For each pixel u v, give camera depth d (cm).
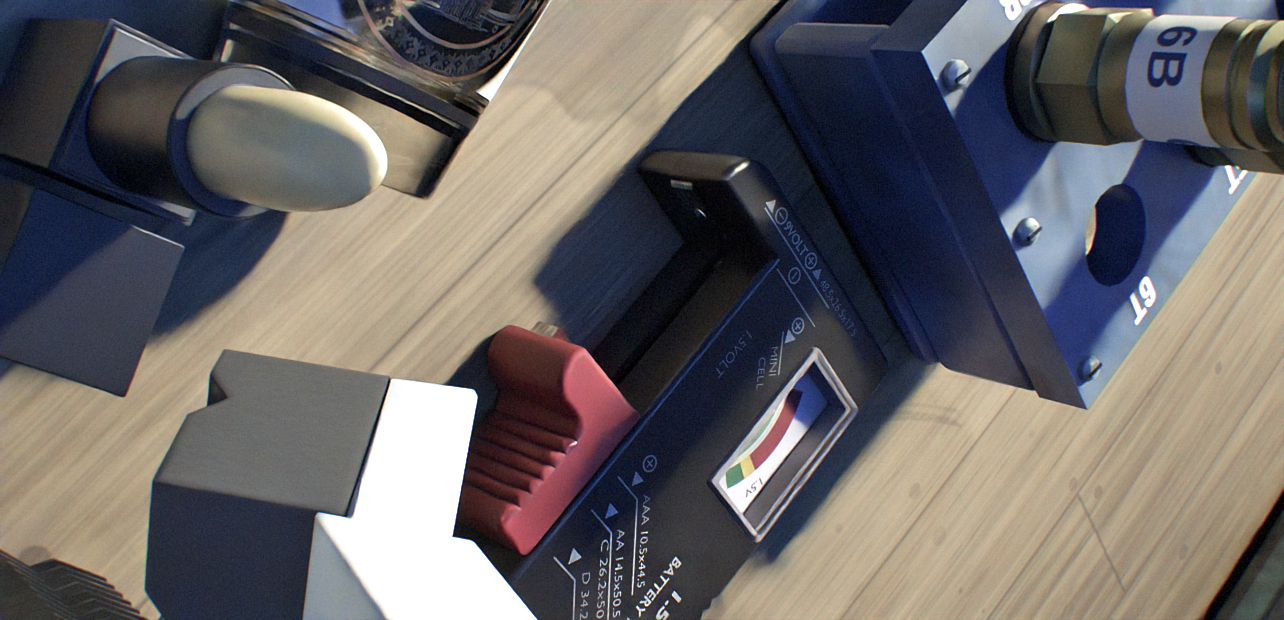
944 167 26.5
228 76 15.4
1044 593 37.2
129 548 22.3
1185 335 39.3
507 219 25.6
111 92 16.8
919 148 26.5
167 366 22.3
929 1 25.6
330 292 23.7
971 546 35.0
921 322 31.1
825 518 31.7
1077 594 38.2
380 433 7.8
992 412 34.7
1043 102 25.7
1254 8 30.5
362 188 14.1
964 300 29.3
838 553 32.2
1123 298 29.2
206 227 22.3
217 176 15.0
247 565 7.2
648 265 27.6
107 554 22.1
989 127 25.9
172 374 22.3
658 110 27.2
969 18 25.1
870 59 25.7
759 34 27.9
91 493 21.8
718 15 27.7
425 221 24.6
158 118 15.4
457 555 6.9
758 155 28.8
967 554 35.0
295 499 7.1
